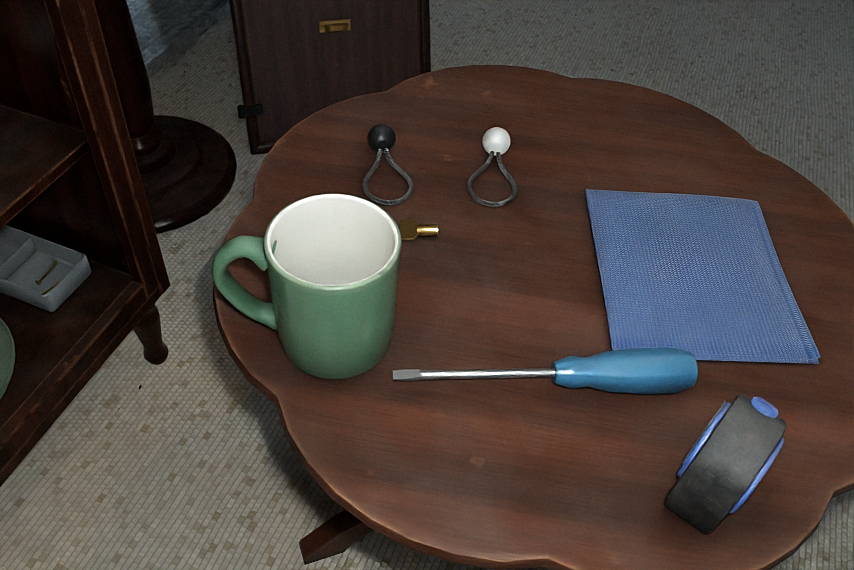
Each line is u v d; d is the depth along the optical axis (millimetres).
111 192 750
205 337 1020
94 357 803
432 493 438
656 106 733
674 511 435
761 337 532
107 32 988
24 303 853
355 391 483
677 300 551
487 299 545
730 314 545
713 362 520
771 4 1845
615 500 443
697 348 523
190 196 1148
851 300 571
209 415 939
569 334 528
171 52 1429
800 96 1557
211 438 917
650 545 425
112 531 828
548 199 625
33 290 862
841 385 514
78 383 792
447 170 641
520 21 1680
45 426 759
